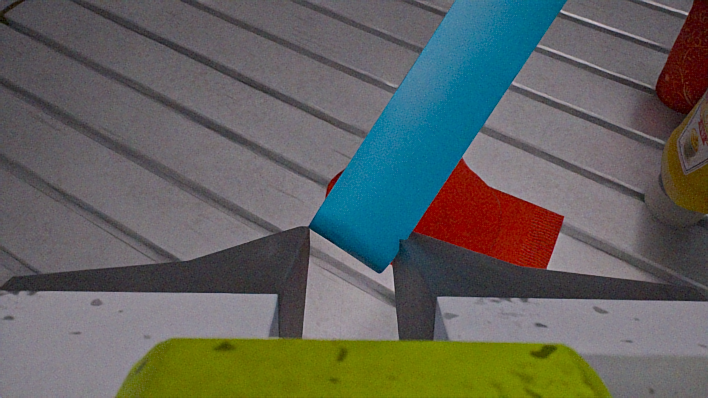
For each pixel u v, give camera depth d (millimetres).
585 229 409
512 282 78
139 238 409
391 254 114
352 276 399
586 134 459
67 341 59
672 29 530
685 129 380
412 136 112
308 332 366
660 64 504
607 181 439
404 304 103
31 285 75
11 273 390
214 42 520
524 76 496
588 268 392
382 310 375
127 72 498
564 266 393
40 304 66
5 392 52
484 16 111
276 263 88
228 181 433
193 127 463
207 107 475
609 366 60
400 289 110
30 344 58
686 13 543
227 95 483
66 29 529
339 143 454
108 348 58
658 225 411
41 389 52
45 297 67
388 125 112
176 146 452
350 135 459
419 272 84
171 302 67
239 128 463
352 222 114
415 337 87
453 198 417
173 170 439
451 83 112
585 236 411
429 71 112
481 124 112
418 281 85
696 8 413
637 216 416
